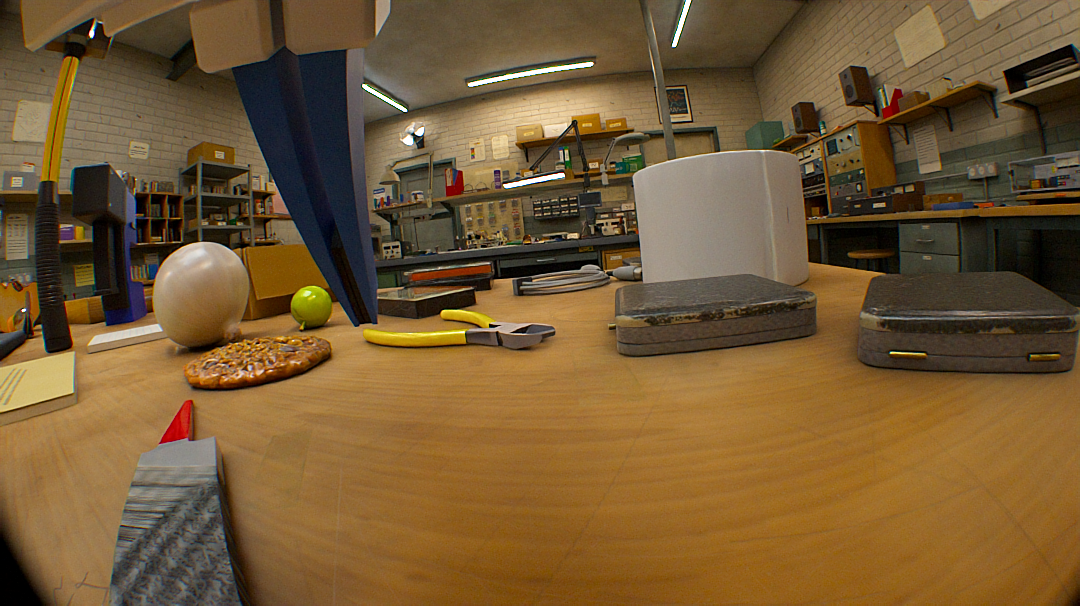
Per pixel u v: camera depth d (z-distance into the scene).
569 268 2.639
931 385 0.066
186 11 1.297
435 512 0.058
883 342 0.087
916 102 1.331
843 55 2.089
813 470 0.055
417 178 4.628
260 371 0.127
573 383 0.124
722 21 2.858
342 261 0.078
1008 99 0.639
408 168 4.533
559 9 2.676
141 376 0.115
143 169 1.598
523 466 0.075
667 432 0.083
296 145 0.053
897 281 0.119
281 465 0.068
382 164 4.597
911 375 0.076
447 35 2.855
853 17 1.799
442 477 0.071
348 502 0.059
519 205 4.354
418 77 3.576
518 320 0.243
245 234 2.779
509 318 0.253
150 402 0.087
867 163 1.852
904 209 1.379
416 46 2.934
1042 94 0.460
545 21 2.851
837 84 2.289
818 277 0.264
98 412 0.062
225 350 0.142
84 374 0.094
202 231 2.074
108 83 1.084
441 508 0.060
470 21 2.695
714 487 0.058
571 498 0.062
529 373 0.138
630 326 0.144
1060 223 0.400
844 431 0.063
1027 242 0.784
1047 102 0.486
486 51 3.273
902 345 0.081
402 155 4.548
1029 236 0.768
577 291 0.355
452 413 0.106
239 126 2.633
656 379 0.118
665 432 0.083
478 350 0.177
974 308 0.065
